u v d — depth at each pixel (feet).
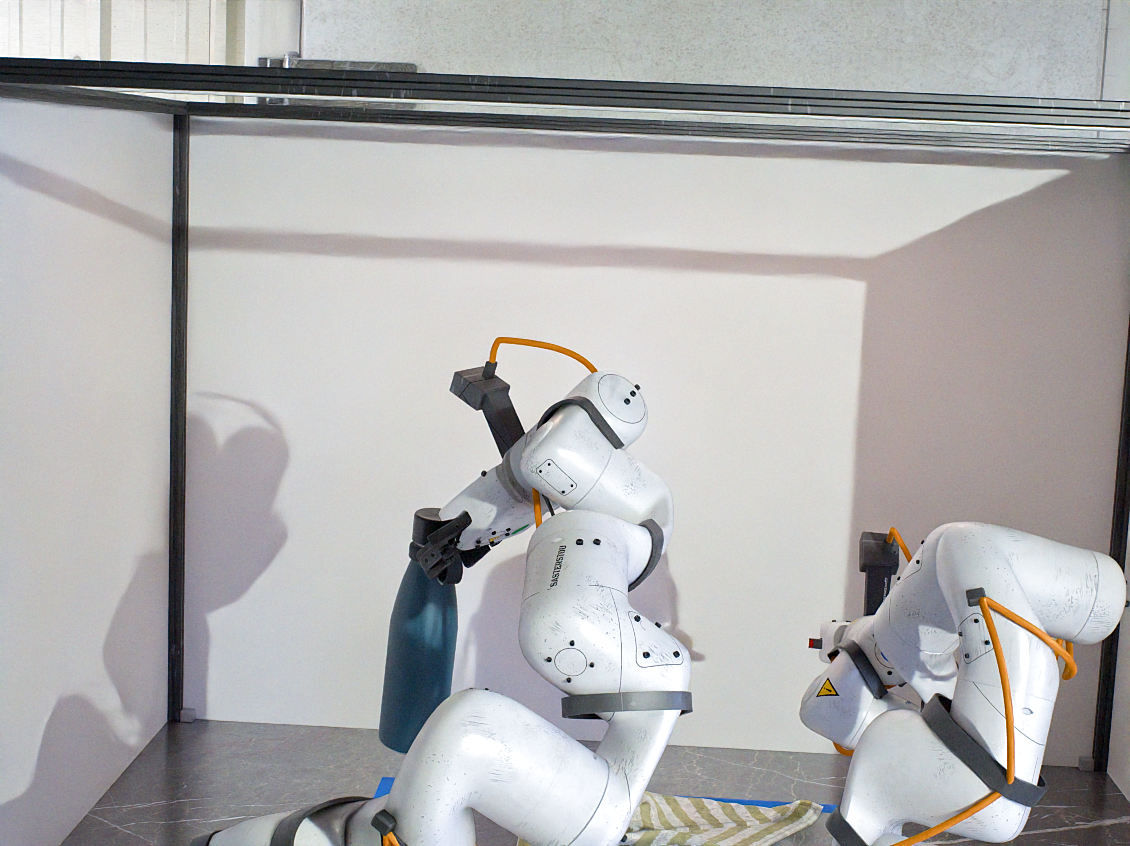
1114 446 8.919
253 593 9.227
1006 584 5.109
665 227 8.872
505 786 4.375
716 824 8.085
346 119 8.806
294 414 9.088
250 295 9.014
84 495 7.710
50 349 7.179
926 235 8.819
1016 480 8.965
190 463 9.148
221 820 7.951
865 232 8.831
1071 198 8.762
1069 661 5.115
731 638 9.144
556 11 10.137
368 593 9.199
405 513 9.132
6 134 6.577
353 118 8.804
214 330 9.047
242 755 8.810
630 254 8.899
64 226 7.279
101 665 8.074
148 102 8.216
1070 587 5.270
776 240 8.856
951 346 8.888
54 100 6.885
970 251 8.820
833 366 8.929
